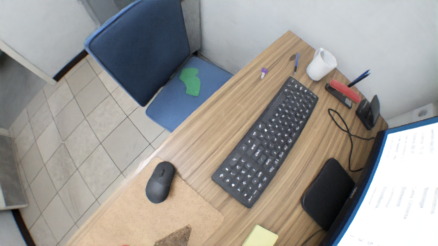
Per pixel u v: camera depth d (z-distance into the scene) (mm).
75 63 1281
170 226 335
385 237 151
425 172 154
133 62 495
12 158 868
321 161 420
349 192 380
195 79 778
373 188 247
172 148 401
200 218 348
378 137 339
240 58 1076
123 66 465
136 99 627
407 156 213
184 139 412
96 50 349
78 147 1048
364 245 173
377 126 483
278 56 532
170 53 654
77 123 1109
